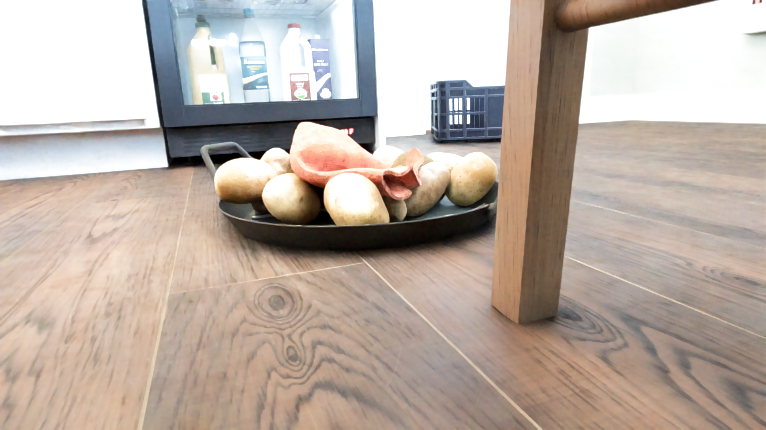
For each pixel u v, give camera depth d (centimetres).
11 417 25.5
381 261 47.7
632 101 255.7
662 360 28.1
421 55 209.6
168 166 137.2
